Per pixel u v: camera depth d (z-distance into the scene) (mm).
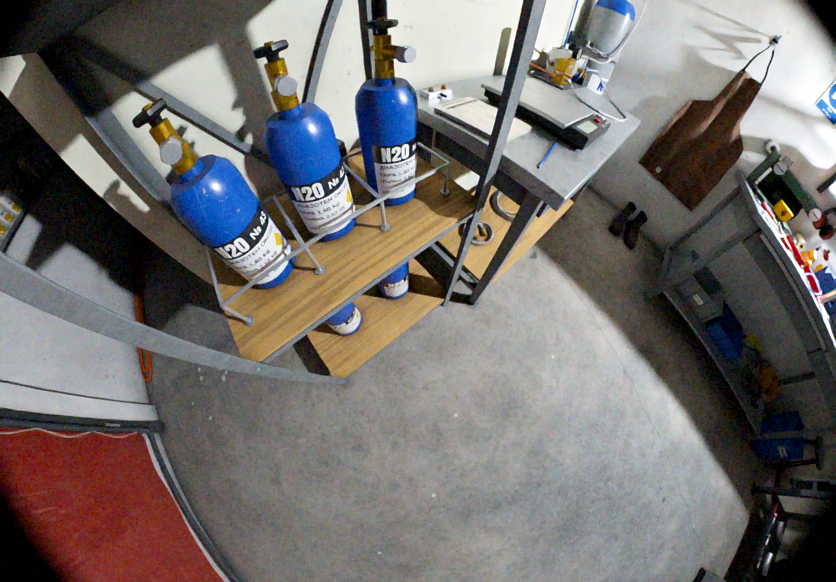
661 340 1018
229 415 818
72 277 520
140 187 281
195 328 1004
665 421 783
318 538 588
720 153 630
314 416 867
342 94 489
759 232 400
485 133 465
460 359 1009
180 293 1097
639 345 1013
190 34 174
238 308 395
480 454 811
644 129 998
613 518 572
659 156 1003
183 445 693
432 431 861
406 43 465
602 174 1469
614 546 482
